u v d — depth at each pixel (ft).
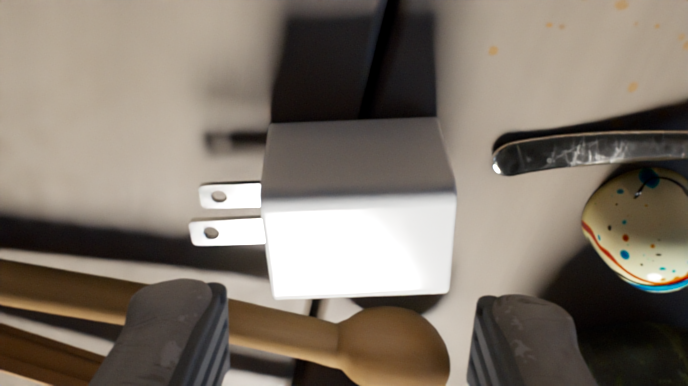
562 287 0.597
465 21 0.444
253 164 0.509
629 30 0.451
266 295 0.594
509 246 0.566
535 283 0.593
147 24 0.441
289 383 0.674
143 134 0.491
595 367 0.543
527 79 0.471
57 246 0.554
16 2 0.430
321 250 0.432
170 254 0.562
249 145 0.499
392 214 0.415
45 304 0.520
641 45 0.458
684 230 0.479
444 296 0.600
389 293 0.458
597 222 0.524
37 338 0.600
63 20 0.438
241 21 0.441
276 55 0.456
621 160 0.499
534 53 0.459
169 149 0.500
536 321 0.292
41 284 0.526
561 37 0.453
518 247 0.567
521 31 0.449
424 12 0.440
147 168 0.509
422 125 0.467
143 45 0.449
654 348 0.538
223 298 0.314
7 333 0.588
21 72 0.459
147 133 0.491
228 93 0.472
